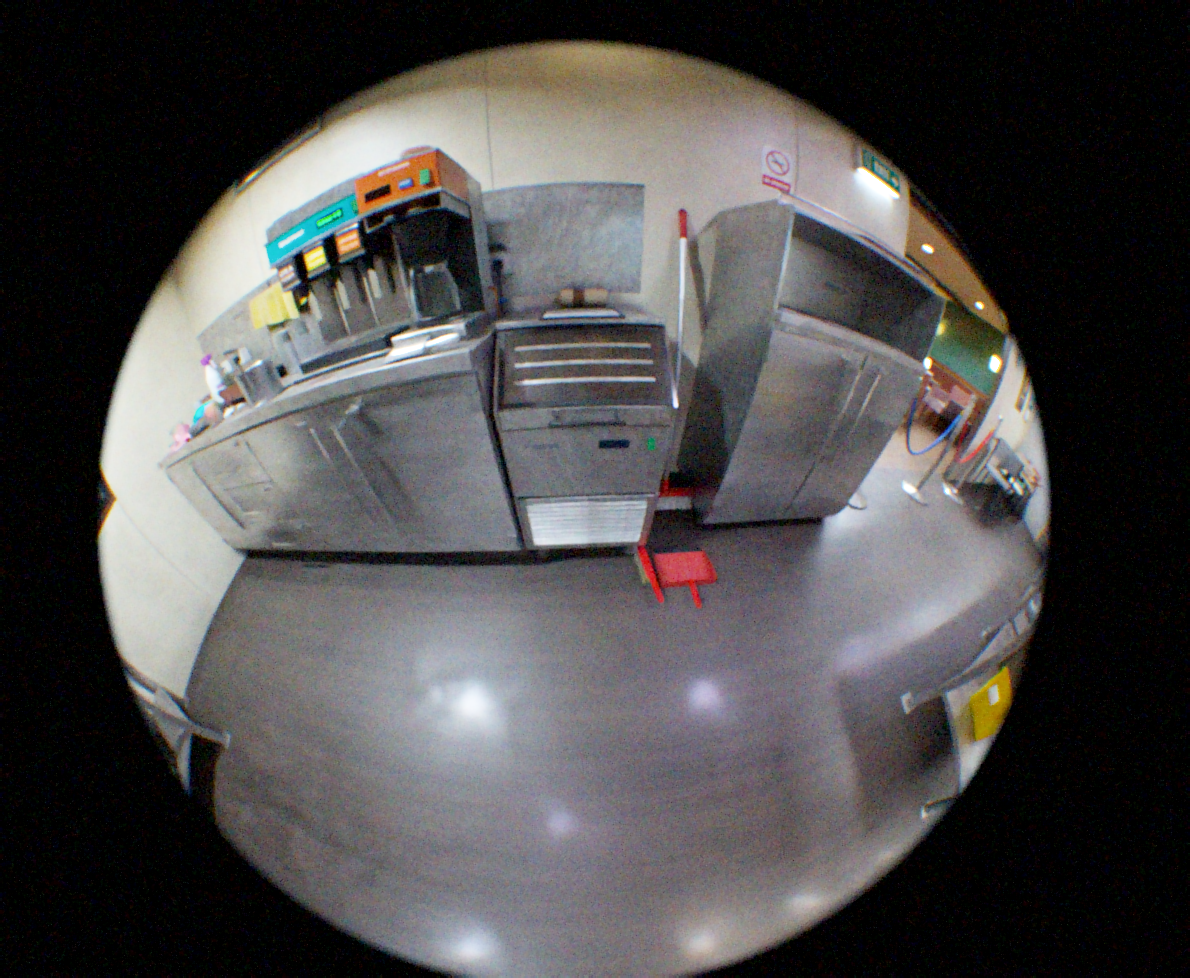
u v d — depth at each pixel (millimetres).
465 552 1245
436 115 355
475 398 647
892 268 460
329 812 489
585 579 1179
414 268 498
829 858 318
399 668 910
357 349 642
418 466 794
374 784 605
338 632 990
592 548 1288
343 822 479
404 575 1205
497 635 1018
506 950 237
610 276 903
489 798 626
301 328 758
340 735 701
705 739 726
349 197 350
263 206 370
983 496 1414
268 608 1033
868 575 1060
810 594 1042
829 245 590
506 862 483
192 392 762
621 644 982
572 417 731
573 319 702
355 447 724
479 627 1040
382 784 611
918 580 977
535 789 653
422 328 632
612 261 859
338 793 550
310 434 669
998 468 1365
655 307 990
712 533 1317
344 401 612
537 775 684
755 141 405
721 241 729
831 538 1244
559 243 807
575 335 711
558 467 862
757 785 589
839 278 745
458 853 488
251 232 436
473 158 530
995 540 1003
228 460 683
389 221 361
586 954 237
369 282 624
